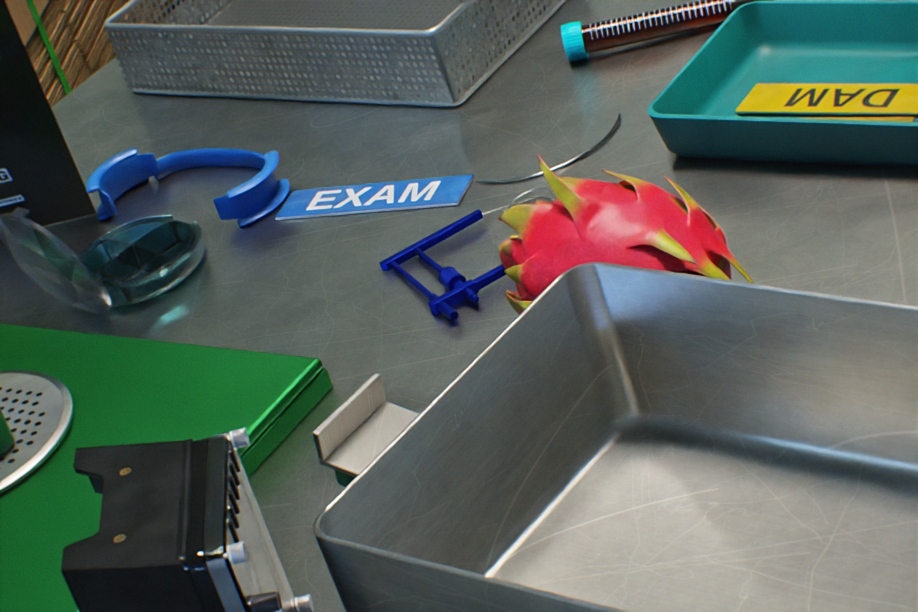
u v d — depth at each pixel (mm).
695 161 1267
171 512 954
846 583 949
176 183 1423
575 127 1337
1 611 1075
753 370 1019
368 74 1422
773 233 1186
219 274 1315
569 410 1055
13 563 1104
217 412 1161
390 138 1391
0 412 1169
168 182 1427
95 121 1529
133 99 1541
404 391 1163
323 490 1113
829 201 1195
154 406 1183
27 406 1208
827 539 975
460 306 1214
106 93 1561
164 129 1490
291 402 1163
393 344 1202
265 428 1147
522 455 1034
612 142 1310
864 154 1202
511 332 1018
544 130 1344
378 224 1310
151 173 1429
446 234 1269
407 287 1245
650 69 1368
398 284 1250
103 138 1505
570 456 1060
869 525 975
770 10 1328
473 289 1213
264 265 1308
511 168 1319
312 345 1224
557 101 1369
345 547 923
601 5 1456
